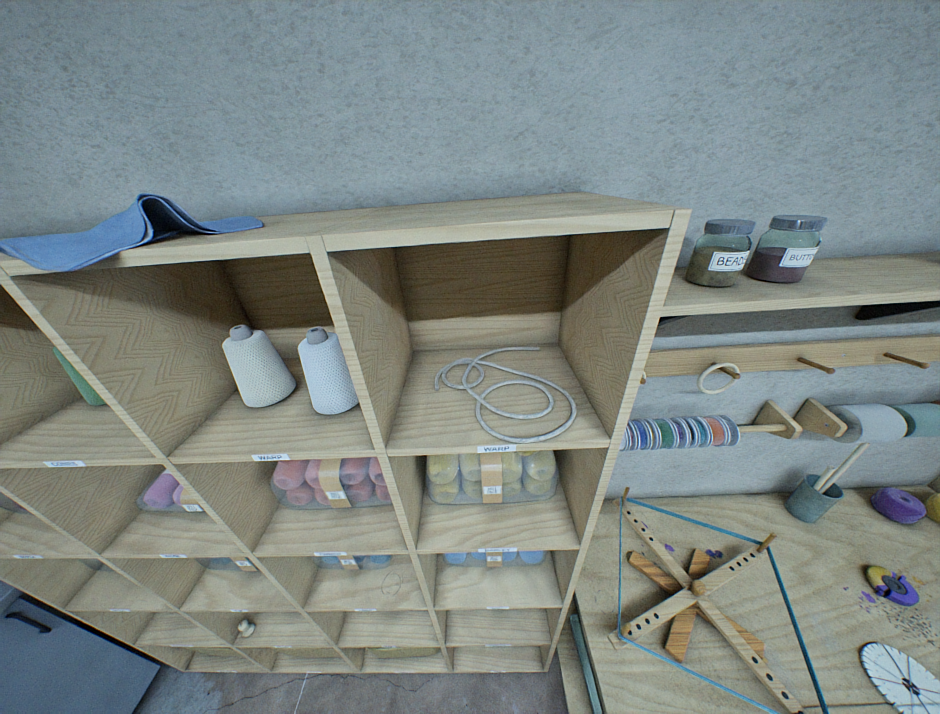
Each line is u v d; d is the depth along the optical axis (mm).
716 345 751
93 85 497
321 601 870
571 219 303
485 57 475
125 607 886
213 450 513
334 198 585
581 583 881
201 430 559
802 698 656
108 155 550
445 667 1200
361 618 1093
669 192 573
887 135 519
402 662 1222
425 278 659
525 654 1216
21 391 592
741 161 544
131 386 460
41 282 367
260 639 1059
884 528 936
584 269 542
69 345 390
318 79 492
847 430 772
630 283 388
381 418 477
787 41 459
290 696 1215
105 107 512
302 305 696
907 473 1016
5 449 549
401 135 531
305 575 877
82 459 515
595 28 456
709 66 476
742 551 917
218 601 886
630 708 667
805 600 802
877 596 795
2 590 843
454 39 465
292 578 817
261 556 689
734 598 821
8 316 580
